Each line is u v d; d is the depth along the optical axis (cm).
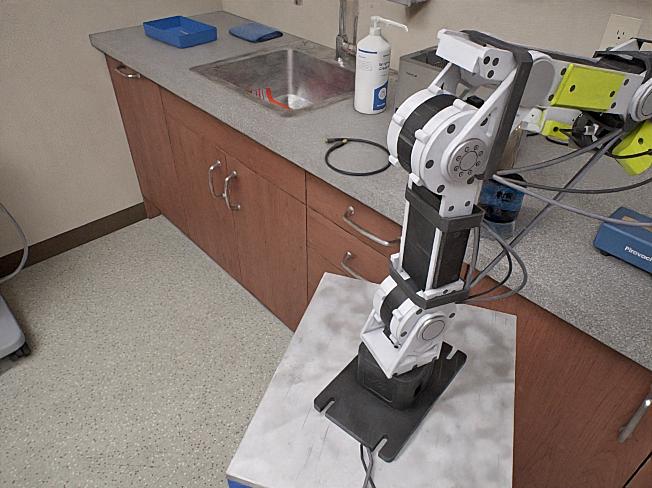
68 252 227.6
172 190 205.7
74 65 193.7
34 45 181.3
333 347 74.0
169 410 163.3
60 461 149.1
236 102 140.1
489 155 44.7
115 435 156.0
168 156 192.9
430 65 107.3
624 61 51.7
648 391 78.7
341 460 60.1
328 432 63.0
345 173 108.3
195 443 154.2
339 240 127.2
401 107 45.7
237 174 154.9
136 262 222.7
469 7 135.5
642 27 107.6
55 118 198.1
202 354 181.9
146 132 200.0
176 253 228.1
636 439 84.2
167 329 191.3
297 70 182.6
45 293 206.1
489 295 95.8
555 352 89.5
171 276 215.5
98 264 221.2
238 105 138.5
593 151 69.2
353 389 67.0
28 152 197.2
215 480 145.1
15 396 166.7
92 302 202.3
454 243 50.5
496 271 86.7
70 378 172.8
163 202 221.1
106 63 201.5
